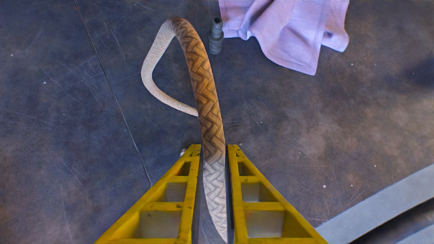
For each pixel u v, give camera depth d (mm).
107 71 355
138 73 358
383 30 409
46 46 358
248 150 339
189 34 118
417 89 384
